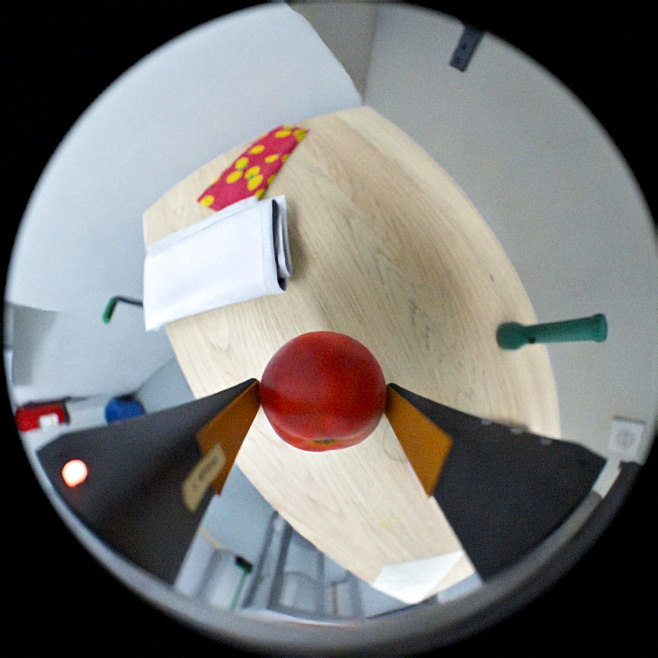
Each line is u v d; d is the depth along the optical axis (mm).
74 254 176
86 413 637
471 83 102
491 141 163
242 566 879
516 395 256
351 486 239
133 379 899
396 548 230
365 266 260
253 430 240
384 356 253
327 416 72
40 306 130
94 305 326
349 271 259
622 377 97
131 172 173
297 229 261
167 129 155
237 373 245
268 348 249
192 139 209
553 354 252
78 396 490
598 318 94
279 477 237
